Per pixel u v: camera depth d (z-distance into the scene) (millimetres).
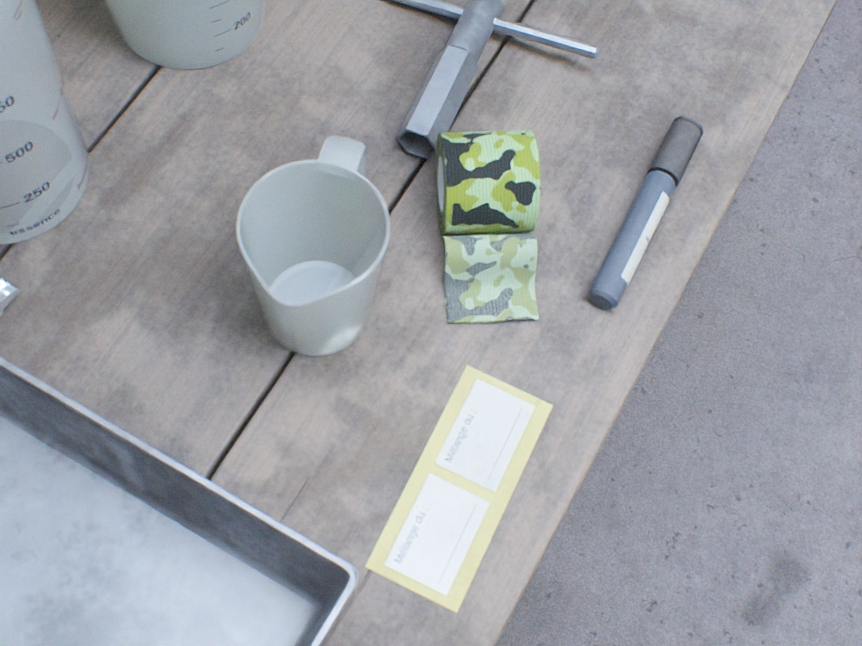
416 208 699
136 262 673
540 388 656
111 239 678
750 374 1597
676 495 1520
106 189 692
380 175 707
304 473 628
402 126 703
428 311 672
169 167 700
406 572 608
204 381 646
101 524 607
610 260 674
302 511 620
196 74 729
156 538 606
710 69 754
